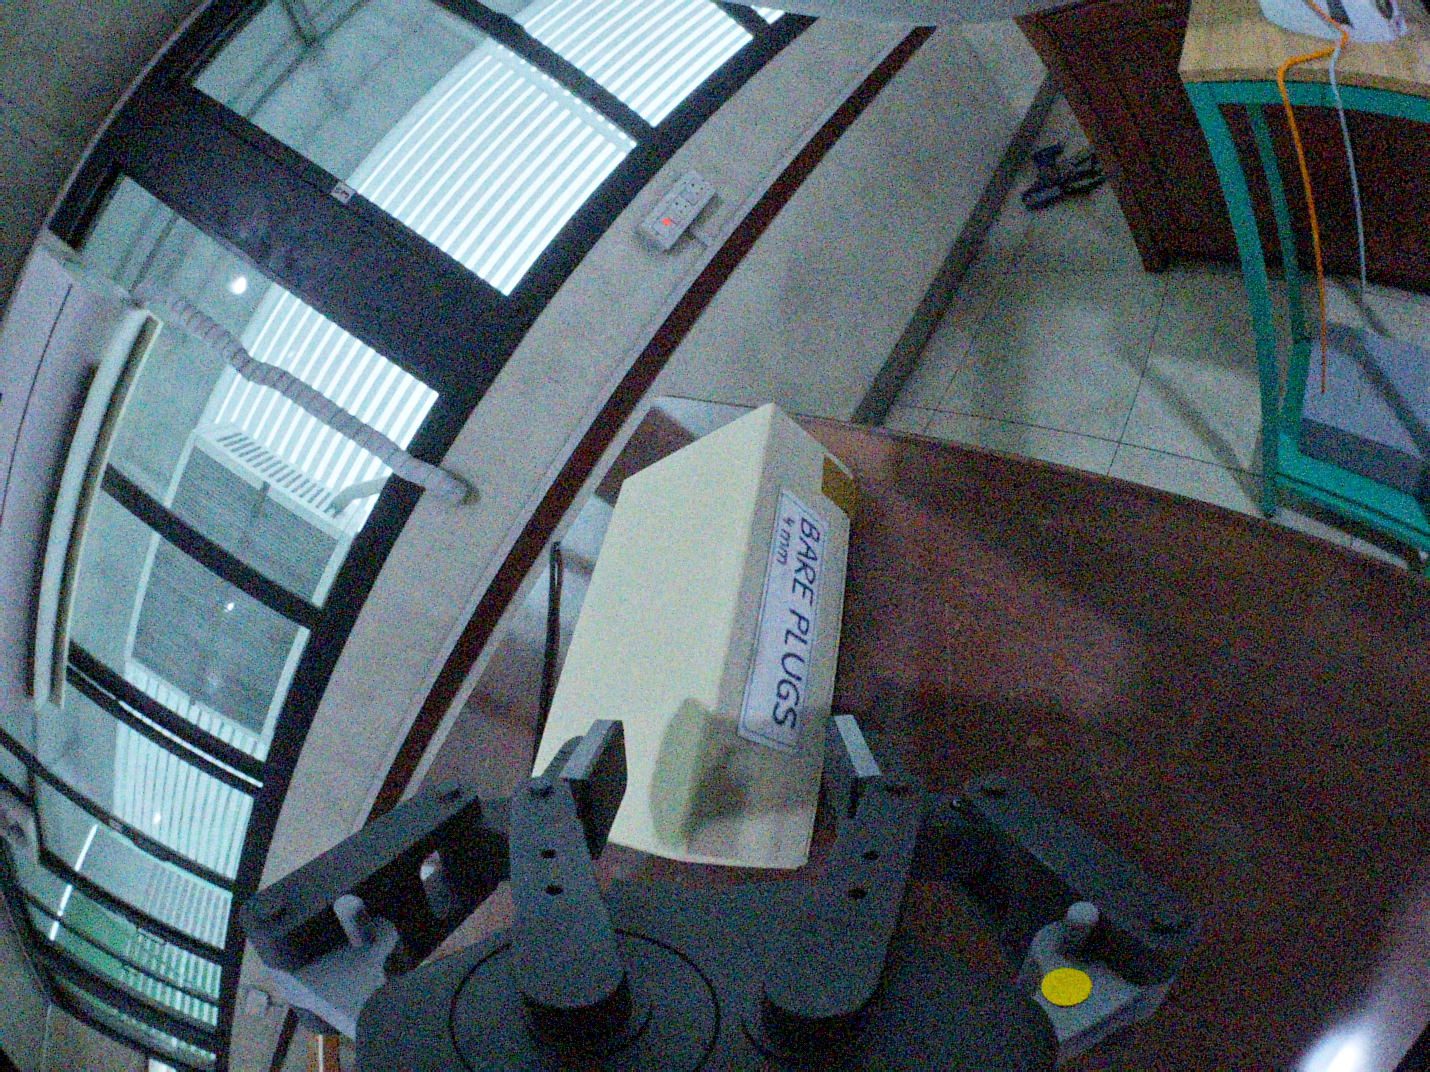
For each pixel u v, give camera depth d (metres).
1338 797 0.059
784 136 1.315
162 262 1.146
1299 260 0.653
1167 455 0.890
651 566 0.254
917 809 0.085
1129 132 0.759
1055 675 0.158
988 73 1.569
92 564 1.412
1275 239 0.646
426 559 1.210
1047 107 1.749
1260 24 0.157
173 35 0.470
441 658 1.264
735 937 0.059
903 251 1.583
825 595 0.237
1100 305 1.187
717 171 1.269
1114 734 0.131
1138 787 0.116
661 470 0.301
